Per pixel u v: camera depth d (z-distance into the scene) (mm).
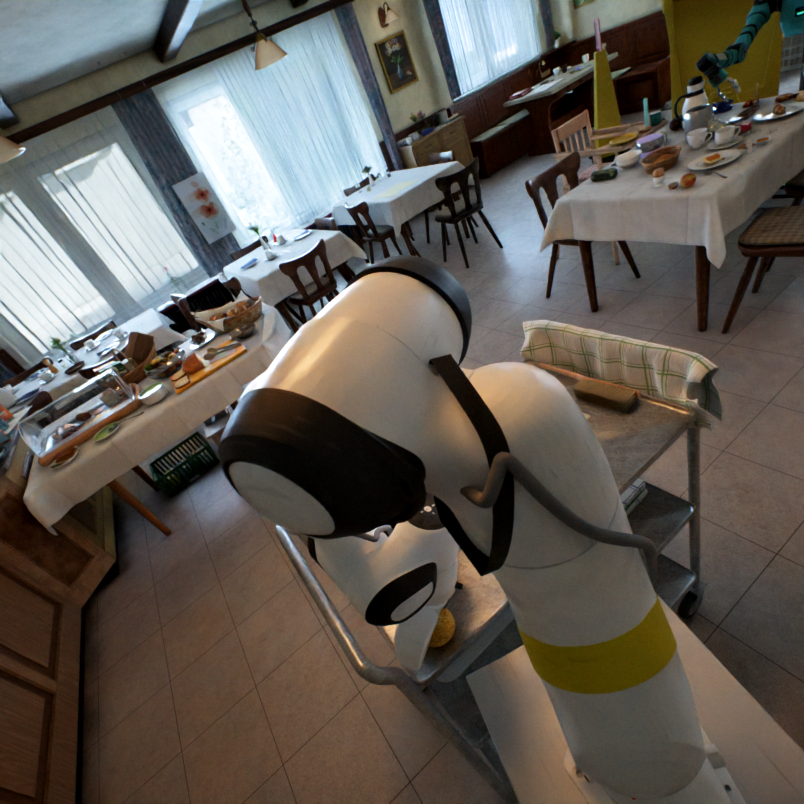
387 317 275
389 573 567
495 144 6315
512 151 6507
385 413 244
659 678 327
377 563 578
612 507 284
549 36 6541
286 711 1675
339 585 606
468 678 745
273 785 1502
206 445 3149
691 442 1008
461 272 4193
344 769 1459
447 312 308
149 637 2212
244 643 1975
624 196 2204
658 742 314
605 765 326
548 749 635
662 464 1865
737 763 555
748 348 2166
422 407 261
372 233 4616
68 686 1957
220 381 2489
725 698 605
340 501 229
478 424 242
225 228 5115
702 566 1514
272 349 2604
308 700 1675
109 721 1933
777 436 1767
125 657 2173
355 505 233
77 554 2456
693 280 2744
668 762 313
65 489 2268
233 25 4750
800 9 2404
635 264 2950
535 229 4306
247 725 1691
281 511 237
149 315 4344
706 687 621
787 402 1864
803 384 1900
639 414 1002
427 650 782
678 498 1152
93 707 2021
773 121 2213
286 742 1591
